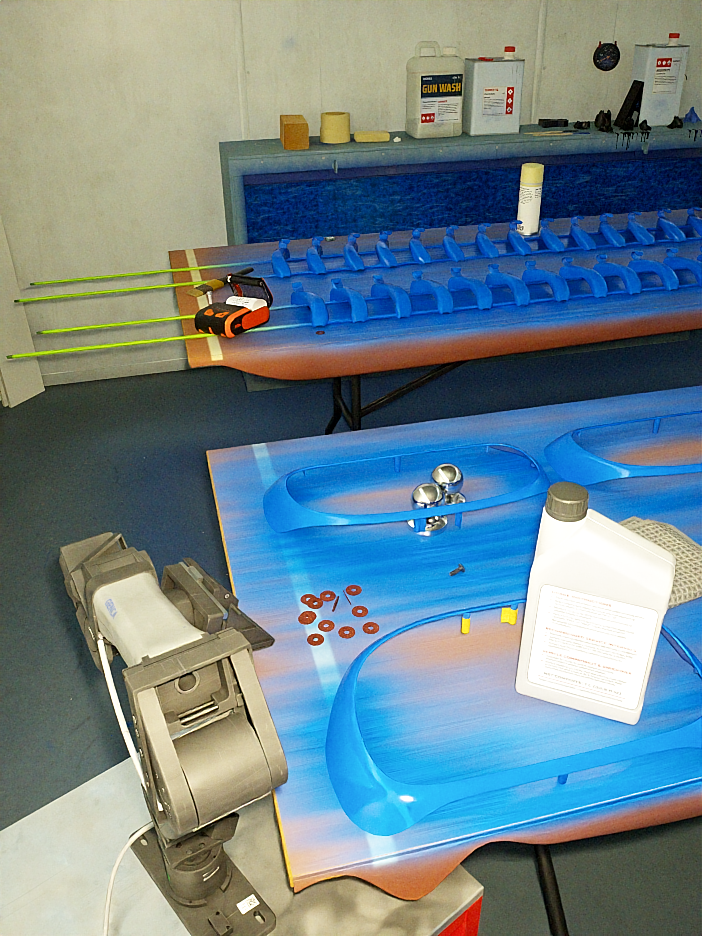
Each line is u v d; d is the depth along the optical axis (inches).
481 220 127.41
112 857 35.31
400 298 76.03
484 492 50.64
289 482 51.97
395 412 123.77
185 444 116.54
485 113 121.36
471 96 120.59
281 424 121.12
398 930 32.42
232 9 113.15
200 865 32.49
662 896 58.80
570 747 34.07
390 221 124.06
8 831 36.42
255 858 35.23
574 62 127.94
